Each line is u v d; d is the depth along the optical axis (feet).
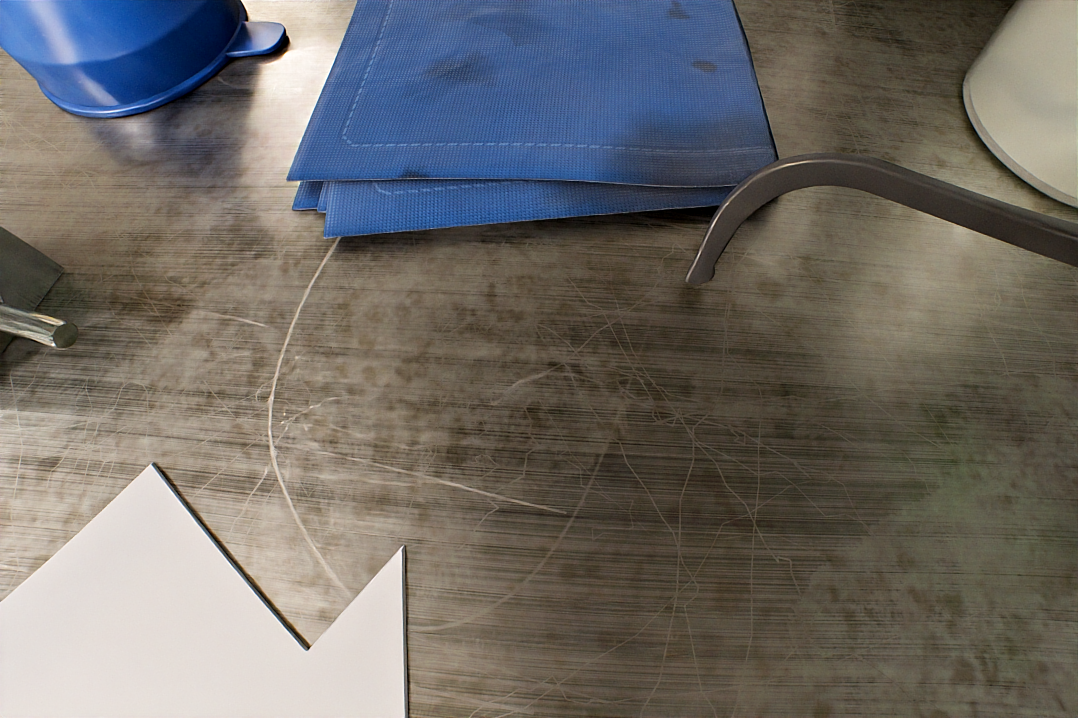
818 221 0.568
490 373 0.499
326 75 0.669
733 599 0.420
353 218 0.551
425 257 0.550
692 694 0.392
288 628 0.409
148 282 0.544
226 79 0.673
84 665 0.394
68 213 0.585
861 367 0.499
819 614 0.413
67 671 0.392
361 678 0.394
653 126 0.591
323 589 0.424
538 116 0.598
